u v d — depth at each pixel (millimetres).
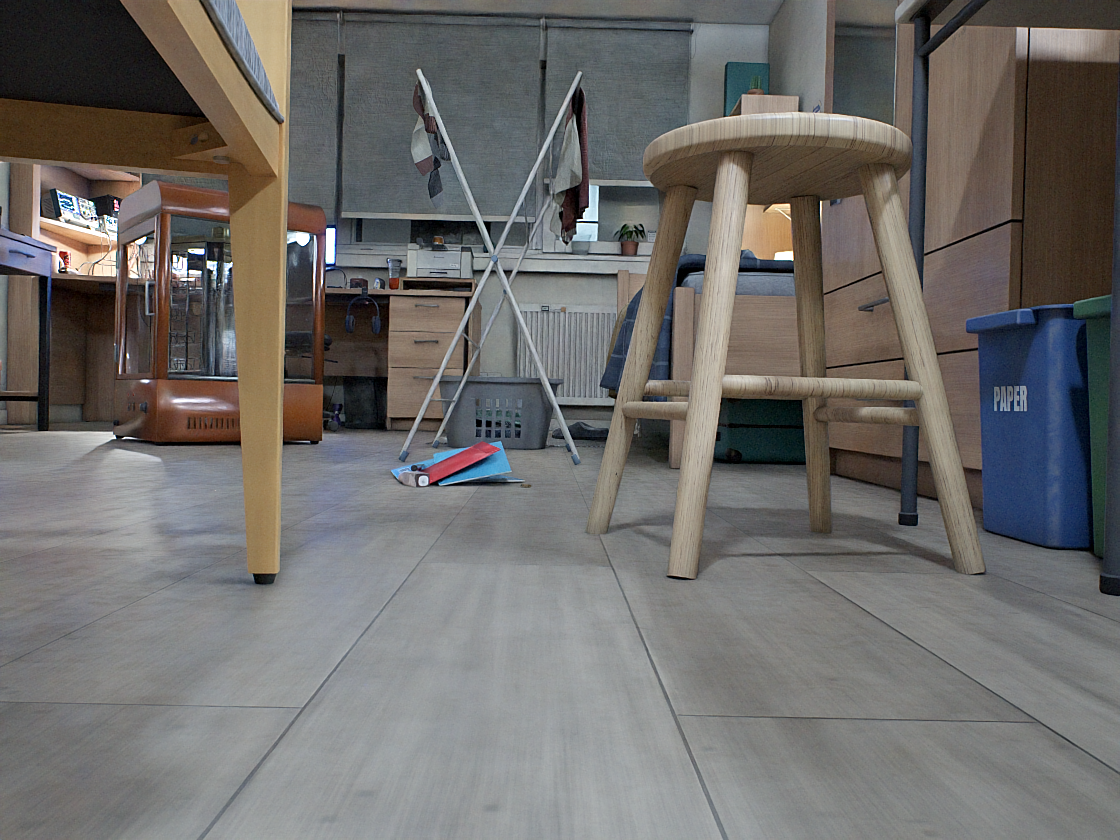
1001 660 617
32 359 4595
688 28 5738
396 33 5750
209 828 350
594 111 5766
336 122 5712
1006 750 452
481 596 781
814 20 4796
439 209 5757
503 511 1400
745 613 741
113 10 527
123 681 527
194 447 2942
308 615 698
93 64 627
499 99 5759
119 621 666
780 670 581
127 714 473
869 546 1127
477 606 743
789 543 1136
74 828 347
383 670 560
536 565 938
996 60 1485
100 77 658
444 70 5754
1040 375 1146
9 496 1442
